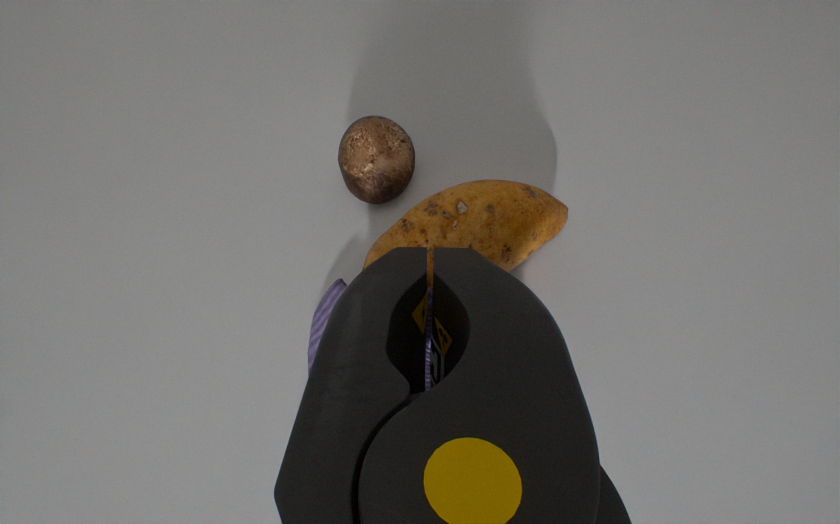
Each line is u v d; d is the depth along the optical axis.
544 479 0.082
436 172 0.272
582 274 0.242
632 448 0.210
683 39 0.294
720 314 0.229
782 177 0.253
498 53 0.302
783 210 0.246
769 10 0.297
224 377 0.237
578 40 0.301
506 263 0.216
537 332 0.115
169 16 0.341
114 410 0.236
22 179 0.296
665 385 0.218
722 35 0.293
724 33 0.293
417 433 0.090
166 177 0.287
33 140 0.307
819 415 0.208
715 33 0.294
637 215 0.252
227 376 0.237
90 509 0.219
